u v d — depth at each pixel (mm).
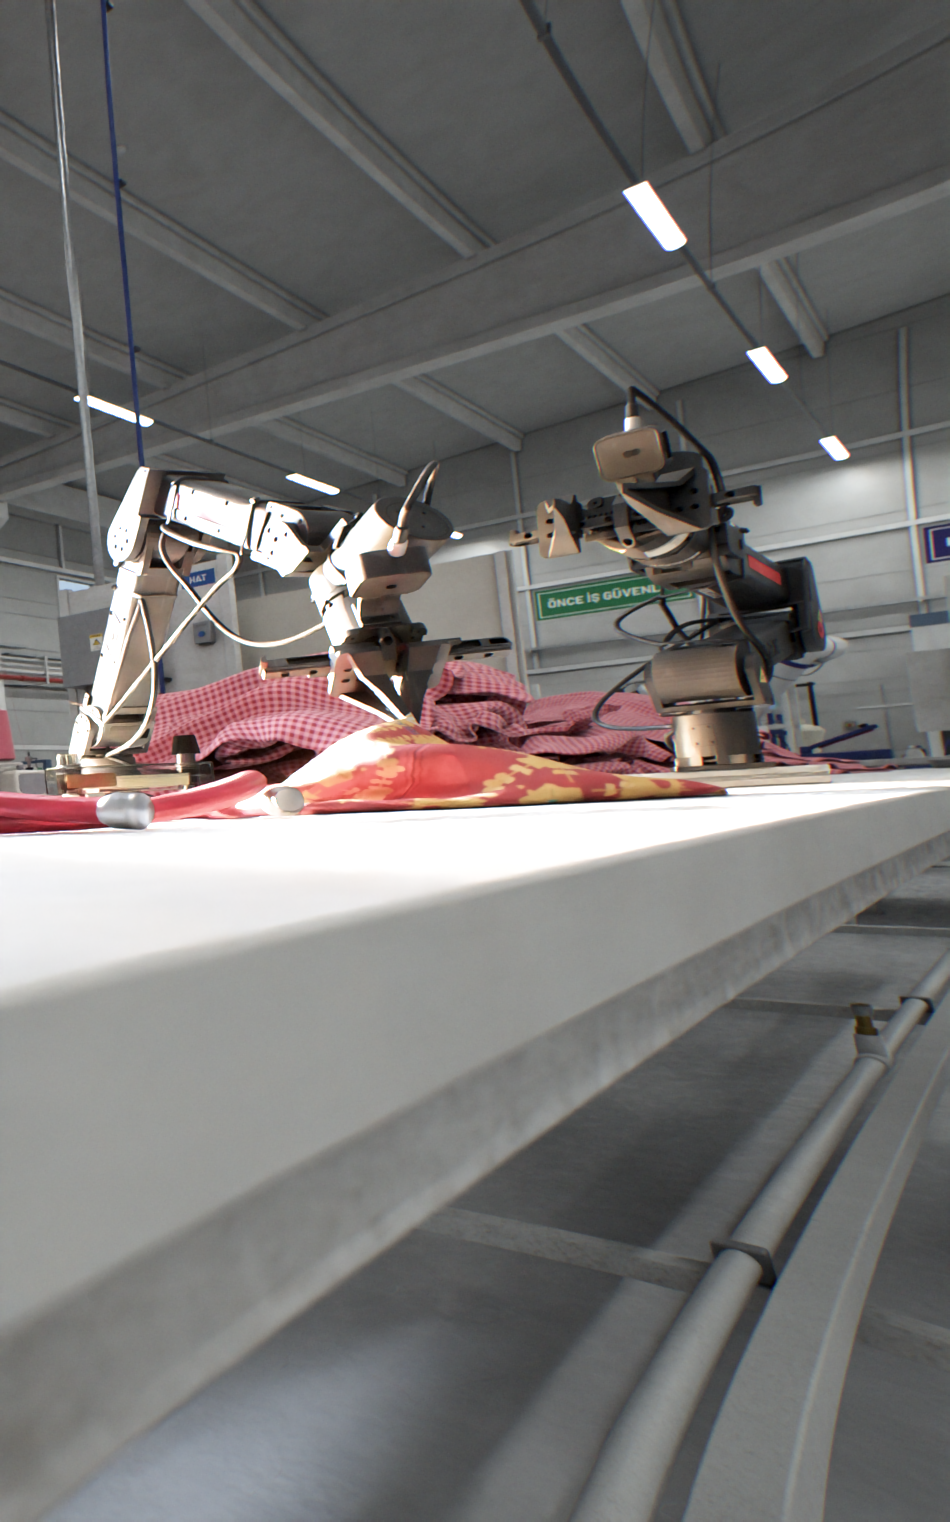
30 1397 97
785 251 10583
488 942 144
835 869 342
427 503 863
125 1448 106
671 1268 1204
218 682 1690
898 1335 1106
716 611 1234
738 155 10764
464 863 187
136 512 1120
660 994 251
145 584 1161
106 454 15127
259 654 4205
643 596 17479
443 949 134
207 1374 115
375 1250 144
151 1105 89
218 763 1595
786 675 4816
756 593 1140
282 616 4145
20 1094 78
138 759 1624
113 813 504
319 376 13248
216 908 129
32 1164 78
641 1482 834
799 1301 1072
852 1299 1109
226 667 4111
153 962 93
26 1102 79
